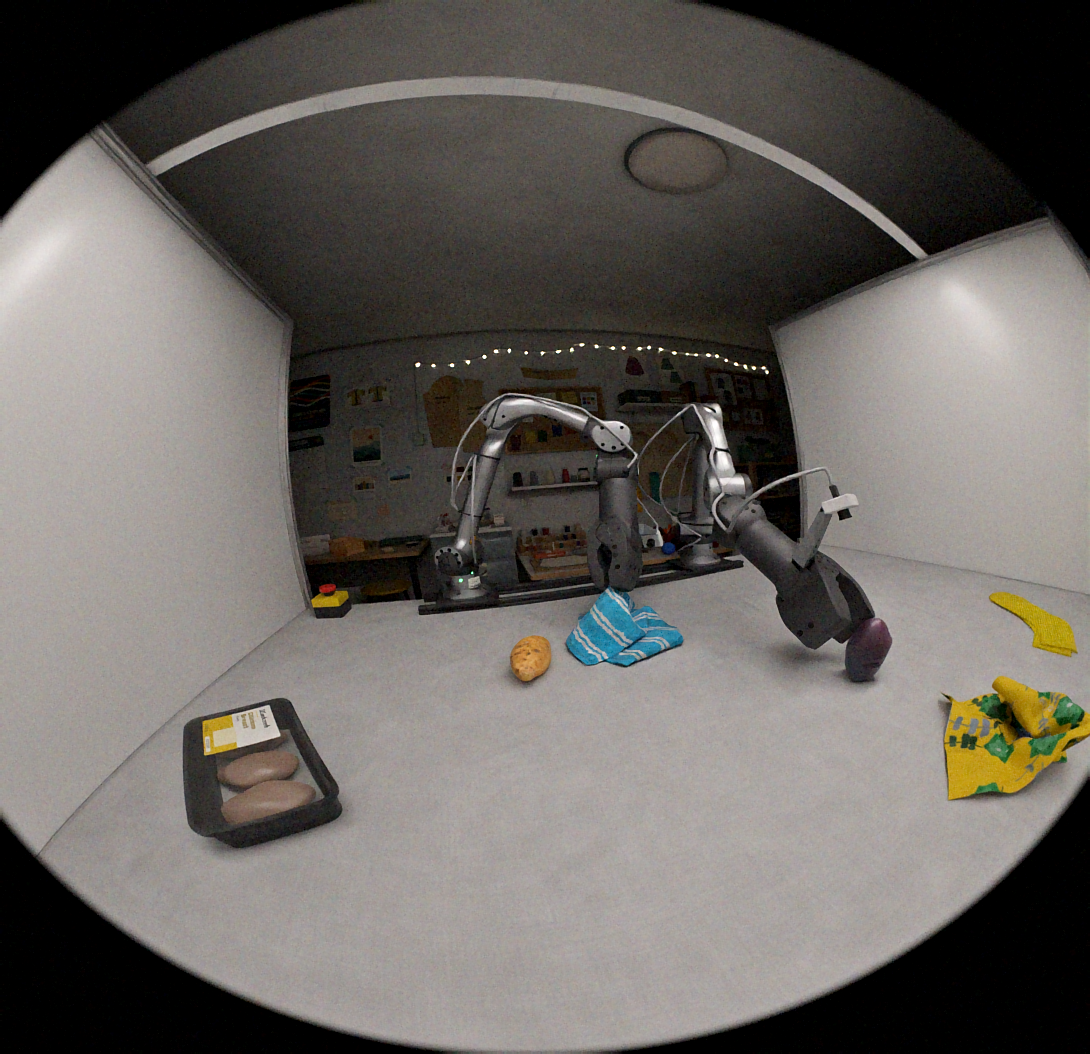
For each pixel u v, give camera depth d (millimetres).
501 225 956
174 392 342
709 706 308
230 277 394
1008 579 281
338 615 696
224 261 341
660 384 2230
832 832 94
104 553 218
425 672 455
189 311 321
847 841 78
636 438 2221
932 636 273
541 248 1144
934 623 299
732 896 73
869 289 485
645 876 112
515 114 357
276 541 678
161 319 264
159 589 308
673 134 382
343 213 707
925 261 262
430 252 1089
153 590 295
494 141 476
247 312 496
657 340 2197
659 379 2227
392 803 198
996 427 290
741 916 52
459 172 614
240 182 356
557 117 372
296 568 749
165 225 161
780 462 2048
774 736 230
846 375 699
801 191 504
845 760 161
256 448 615
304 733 240
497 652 514
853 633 297
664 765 232
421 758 266
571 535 2155
